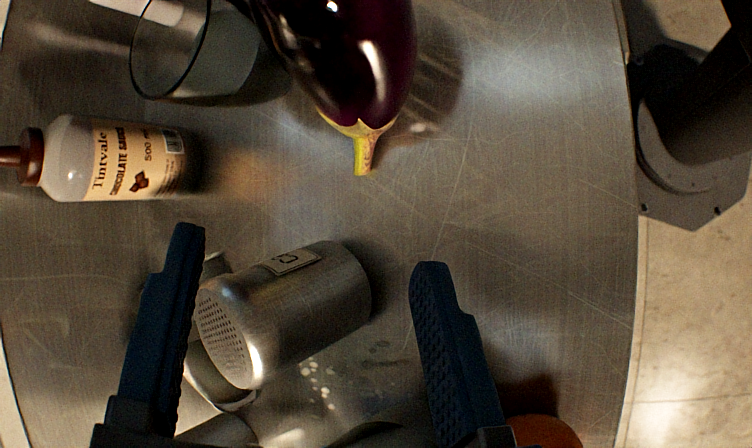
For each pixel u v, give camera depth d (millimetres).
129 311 395
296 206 330
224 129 361
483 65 264
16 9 255
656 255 957
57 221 322
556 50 243
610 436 233
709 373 878
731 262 855
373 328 306
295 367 339
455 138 275
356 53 201
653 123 831
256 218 348
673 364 931
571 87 240
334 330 260
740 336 837
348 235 311
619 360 233
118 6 316
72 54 324
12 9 251
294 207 331
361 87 223
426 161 284
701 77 483
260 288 232
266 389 354
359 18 186
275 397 350
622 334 232
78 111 339
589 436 240
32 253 296
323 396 328
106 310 369
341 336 272
